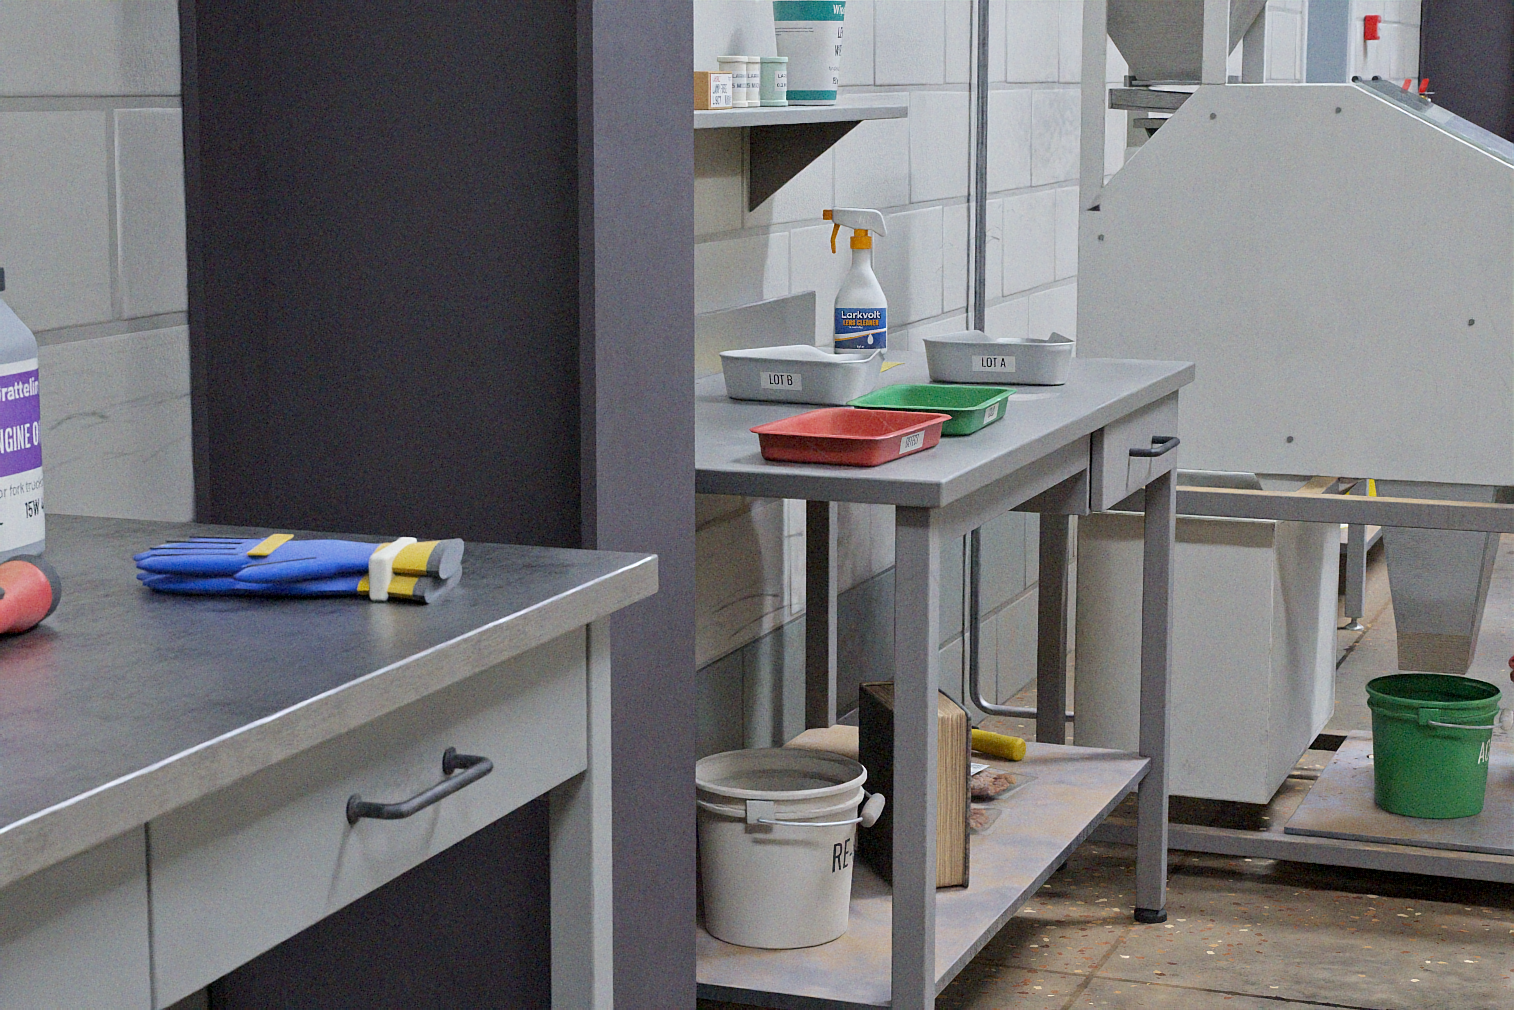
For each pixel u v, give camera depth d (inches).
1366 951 160.32
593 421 100.48
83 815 58.88
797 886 127.49
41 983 59.94
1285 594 175.12
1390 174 171.13
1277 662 173.73
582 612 82.86
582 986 88.42
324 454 109.97
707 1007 150.58
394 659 72.40
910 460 120.77
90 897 61.52
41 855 57.53
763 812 126.19
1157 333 177.80
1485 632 251.60
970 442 126.66
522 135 104.87
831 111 151.14
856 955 127.32
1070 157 232.64
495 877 110.02
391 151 106.94
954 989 153.58
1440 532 173.19
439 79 105.76
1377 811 175.88
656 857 108.29
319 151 108.06
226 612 78.65
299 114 108.13
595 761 87.37
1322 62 350.12
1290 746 180.26
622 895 105.27
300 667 71.41
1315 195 172.94
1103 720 175.94
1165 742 163.92
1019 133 217.12
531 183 105.02
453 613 78.54
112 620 77.49
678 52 105.79
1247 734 172.73
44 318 97.57
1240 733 172.88
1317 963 158.15
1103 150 177.39
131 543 90.11
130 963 63.18
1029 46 218.31
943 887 137.95
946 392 137.15
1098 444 143.76
